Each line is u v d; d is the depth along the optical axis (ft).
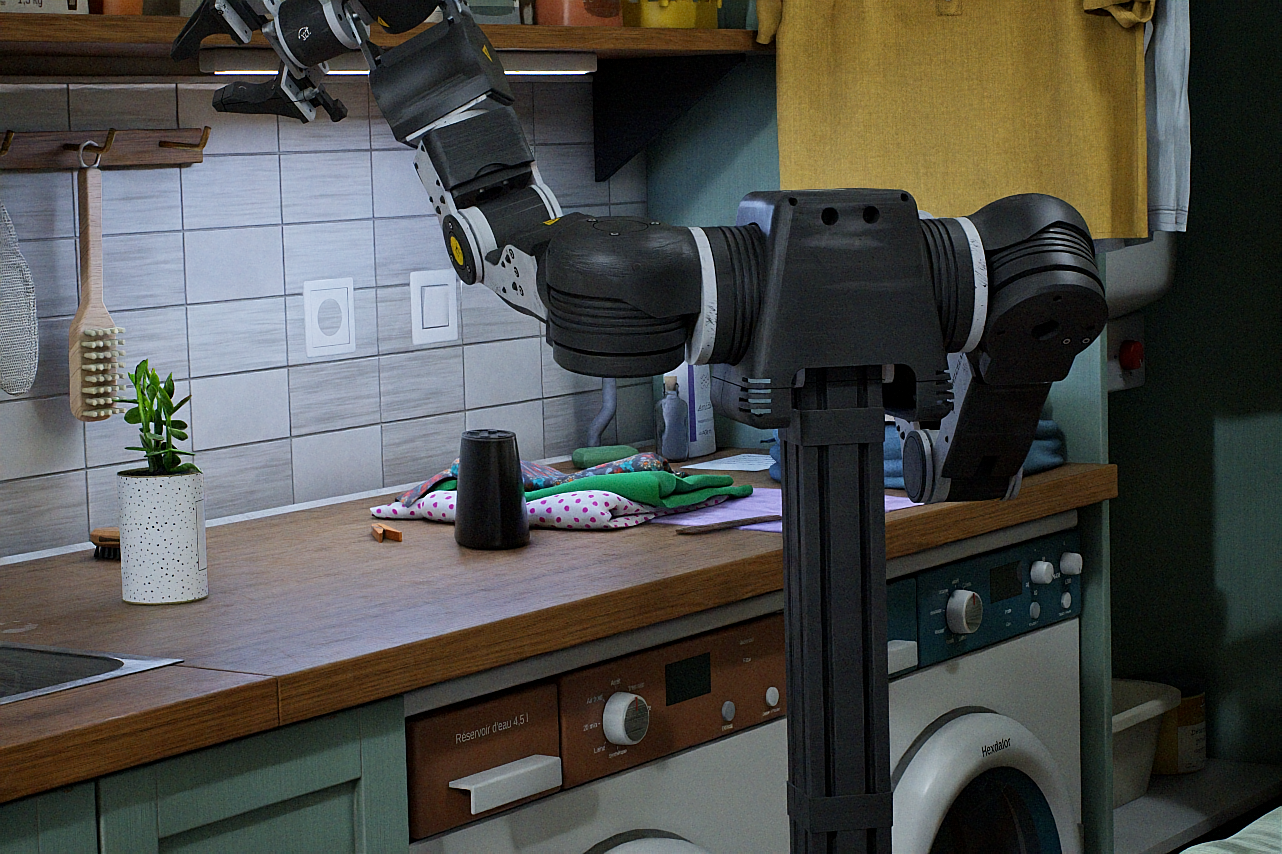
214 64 8.770
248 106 7.856
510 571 8.629
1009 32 10.315
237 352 9.946
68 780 6.486
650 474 9.560
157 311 9.622
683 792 8.794
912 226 6.752
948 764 9.884
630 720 8.400
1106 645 10.988
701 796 8.877
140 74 9.560
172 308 9.681
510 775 7.915
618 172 11.765
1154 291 11.914
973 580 10.247
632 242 6.648
